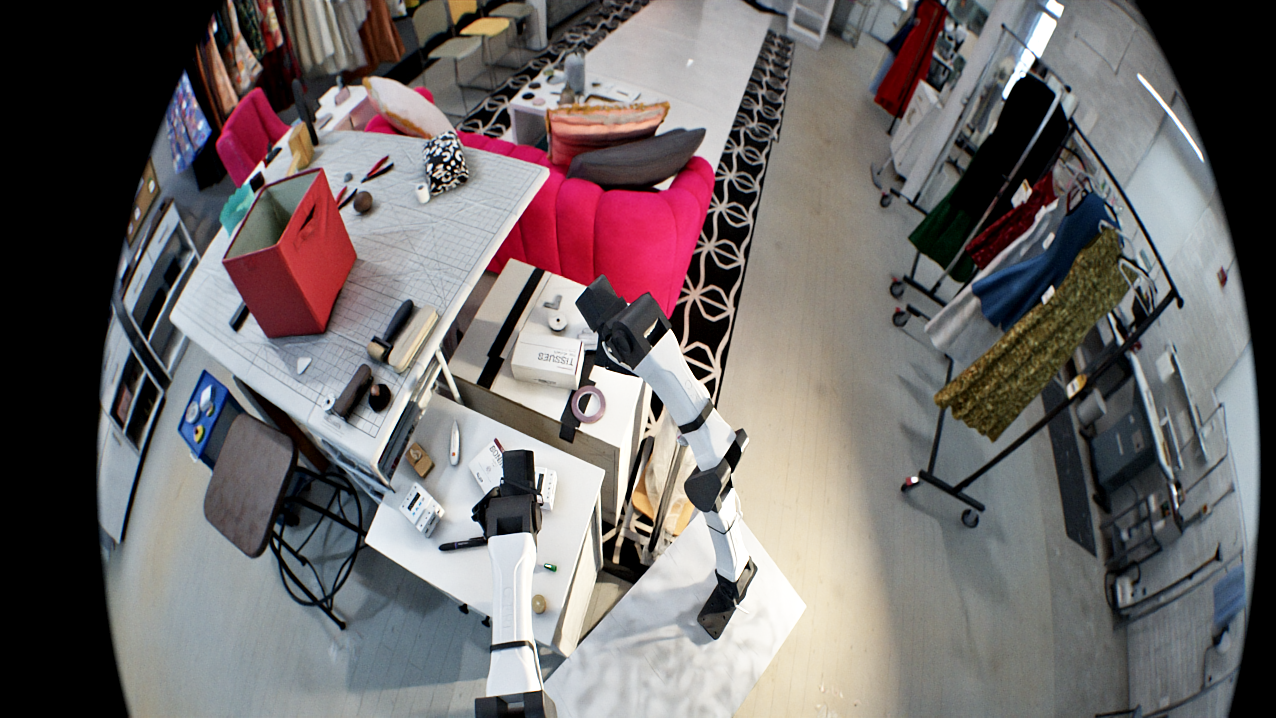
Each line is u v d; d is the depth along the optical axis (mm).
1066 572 2310
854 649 1816
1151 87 1292
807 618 1831
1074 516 2550
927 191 3931
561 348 1254
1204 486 1520
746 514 1967
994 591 2101
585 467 1041
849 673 1768
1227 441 1146
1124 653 2182
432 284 983
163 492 1215
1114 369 2934
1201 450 1565
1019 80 1476
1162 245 2077
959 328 2110
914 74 3672
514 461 601
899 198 3630
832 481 2138
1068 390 1294
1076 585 2292
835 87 4572
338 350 856
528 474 625
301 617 1350
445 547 881
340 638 1377
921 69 3745
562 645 1126
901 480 2243
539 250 1883
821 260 2854
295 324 805
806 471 2128
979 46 2273
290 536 1452
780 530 1971
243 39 990
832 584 1918
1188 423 1790
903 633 1891
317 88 2280
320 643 1342
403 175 1134
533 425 1329
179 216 1119
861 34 6728
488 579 891
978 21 5691
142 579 965
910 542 2099
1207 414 1509
